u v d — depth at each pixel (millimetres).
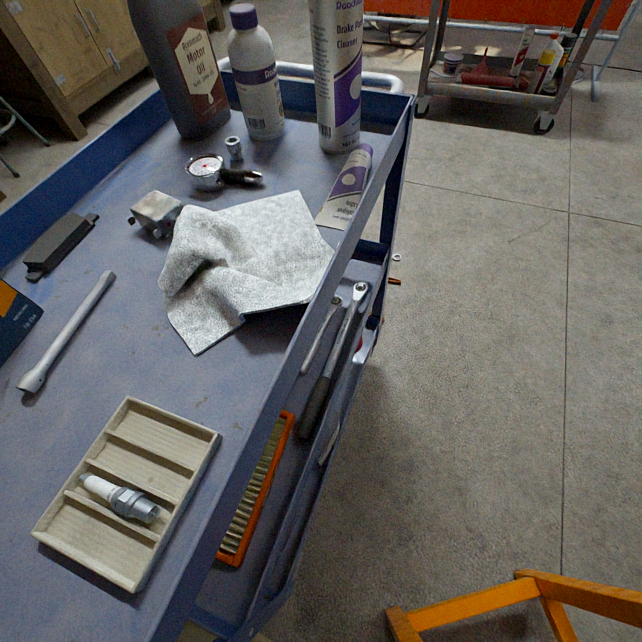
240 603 494
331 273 353
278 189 491
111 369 350
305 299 338
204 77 521
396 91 545
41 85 1880
